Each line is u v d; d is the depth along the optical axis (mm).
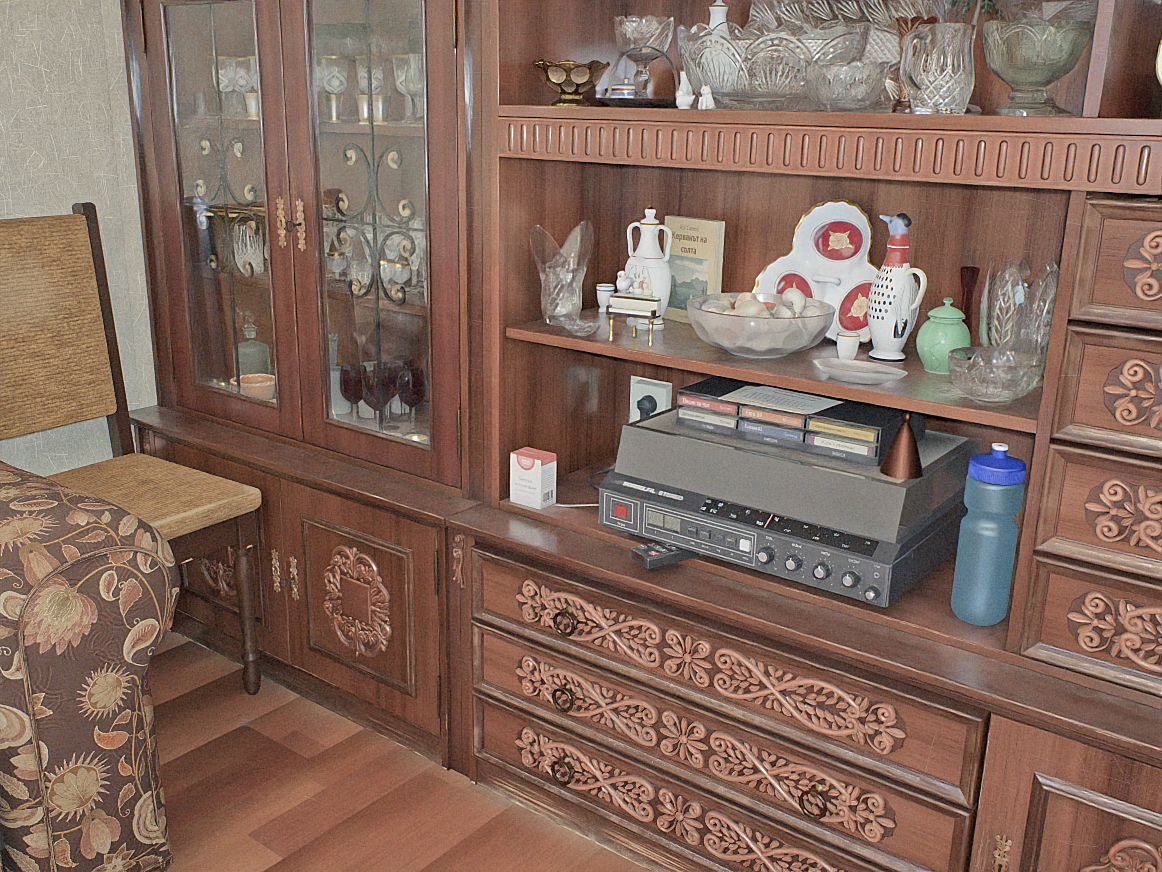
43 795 1535
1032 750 1425
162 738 2254
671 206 2067
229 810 2031
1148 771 1342
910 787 1538
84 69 2413
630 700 1815
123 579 1566
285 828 1984
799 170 1517
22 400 2282
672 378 2148
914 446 1589
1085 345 1338
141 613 1595
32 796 1534
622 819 1887
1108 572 1372
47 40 2340
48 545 1496
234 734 2272
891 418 1671
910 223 1663
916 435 1754
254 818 2010
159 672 2510
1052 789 1411
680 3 1966
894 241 1673
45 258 2297
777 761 1666
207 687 2450
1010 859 1477
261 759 2189
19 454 2460
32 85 2333
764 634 1639
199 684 2462
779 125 1536
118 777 1612
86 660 1536
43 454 2504
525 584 1904
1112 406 1333
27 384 2287
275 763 2176
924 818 1538
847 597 1641
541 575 1876
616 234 2139
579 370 2128
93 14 2406
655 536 1770
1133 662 1384
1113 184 1286
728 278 2026
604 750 1870
